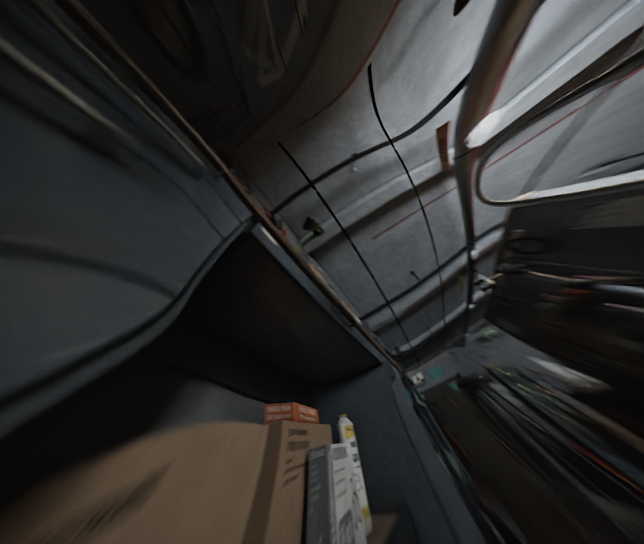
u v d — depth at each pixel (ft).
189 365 1.726
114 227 0.485
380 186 11.172
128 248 0.473
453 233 14.033
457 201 12.167
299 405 1.856
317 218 12.078
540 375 19.733
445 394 14.052
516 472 3.751
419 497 1.846
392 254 14.473
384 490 1.968
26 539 0.632
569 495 3.334
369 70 6.153
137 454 0.722
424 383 16.085
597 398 9.576
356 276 15.213
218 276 1.749
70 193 0.487
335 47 6.923
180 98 4.758
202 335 2.186
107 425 1.427
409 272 15.816
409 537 1.646
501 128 8.837
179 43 4.249
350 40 6.935
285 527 1.133
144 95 1.099
